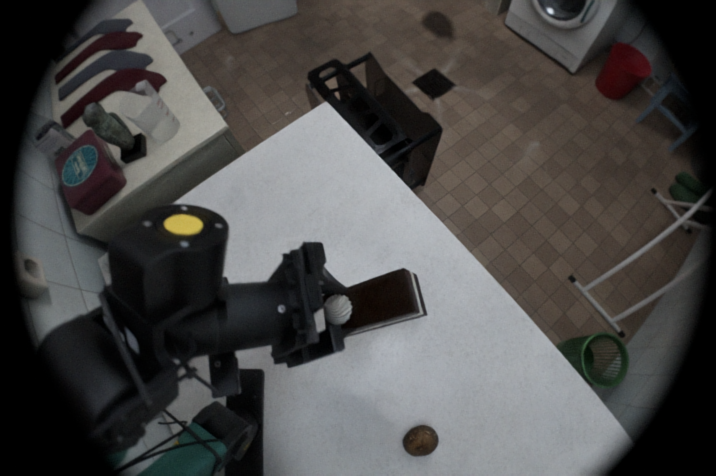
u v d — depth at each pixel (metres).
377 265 0.613
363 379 0.541
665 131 1.654
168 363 0.183
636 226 1.462
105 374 0.151
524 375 0.524
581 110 1.732
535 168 1.613
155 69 0.808
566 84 1.808
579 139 1.662
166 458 0.323
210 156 0.763
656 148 1.615
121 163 0.698
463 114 1.763
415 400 0.524
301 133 0.738
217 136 0.720
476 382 0.527
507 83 1.829
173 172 0.722
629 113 1.711
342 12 2.155
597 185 1.556
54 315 0.461
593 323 1.319
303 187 0.685
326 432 0.513
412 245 0.623
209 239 0.188
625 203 1.510
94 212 0.652
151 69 0.810
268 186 0.692
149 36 0.871
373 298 0.355
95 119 0.563
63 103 0.806
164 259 0.166
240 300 0.238
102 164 0.629
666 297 1.287
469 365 0.538
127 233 0.167
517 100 1.779
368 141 1.092
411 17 2.091
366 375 0.543
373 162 0.697
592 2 1.362
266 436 0.515
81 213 0.657
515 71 1.862
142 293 0.162
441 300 0.581
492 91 1.812
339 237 0.639
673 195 1.487
